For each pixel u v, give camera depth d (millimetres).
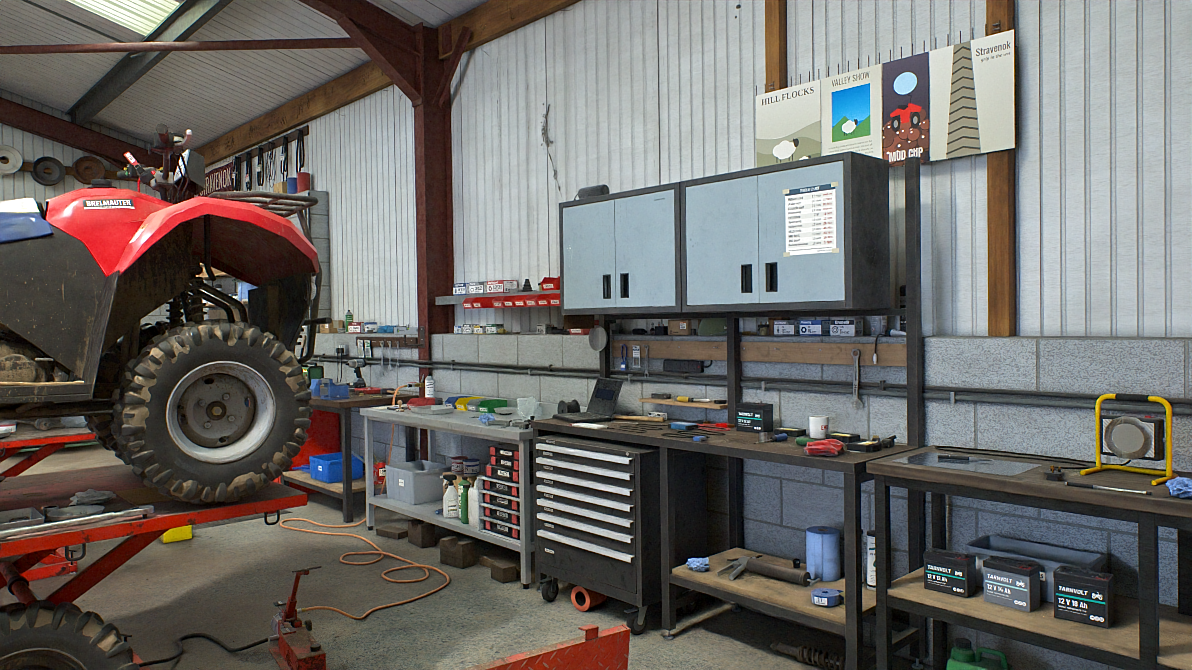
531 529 4446
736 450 3328
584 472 3910
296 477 6502
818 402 3696
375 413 5475
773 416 3877
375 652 3565
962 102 3308
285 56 7265
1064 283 3129
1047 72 3153
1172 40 2859
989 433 3150
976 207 3358
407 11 6108
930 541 3330
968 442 3209
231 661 3497
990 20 3233
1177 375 2705
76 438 4632
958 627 3255
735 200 3551
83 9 7066
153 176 3000
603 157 4981
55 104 9729
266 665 3449
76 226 2734
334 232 7699
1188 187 2834
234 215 2678
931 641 3337
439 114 6205
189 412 2722
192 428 2725
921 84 3430
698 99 4423
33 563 3110
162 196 3069
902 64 3489
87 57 8115
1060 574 2585
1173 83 2860
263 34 6915
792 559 3634
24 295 2624
